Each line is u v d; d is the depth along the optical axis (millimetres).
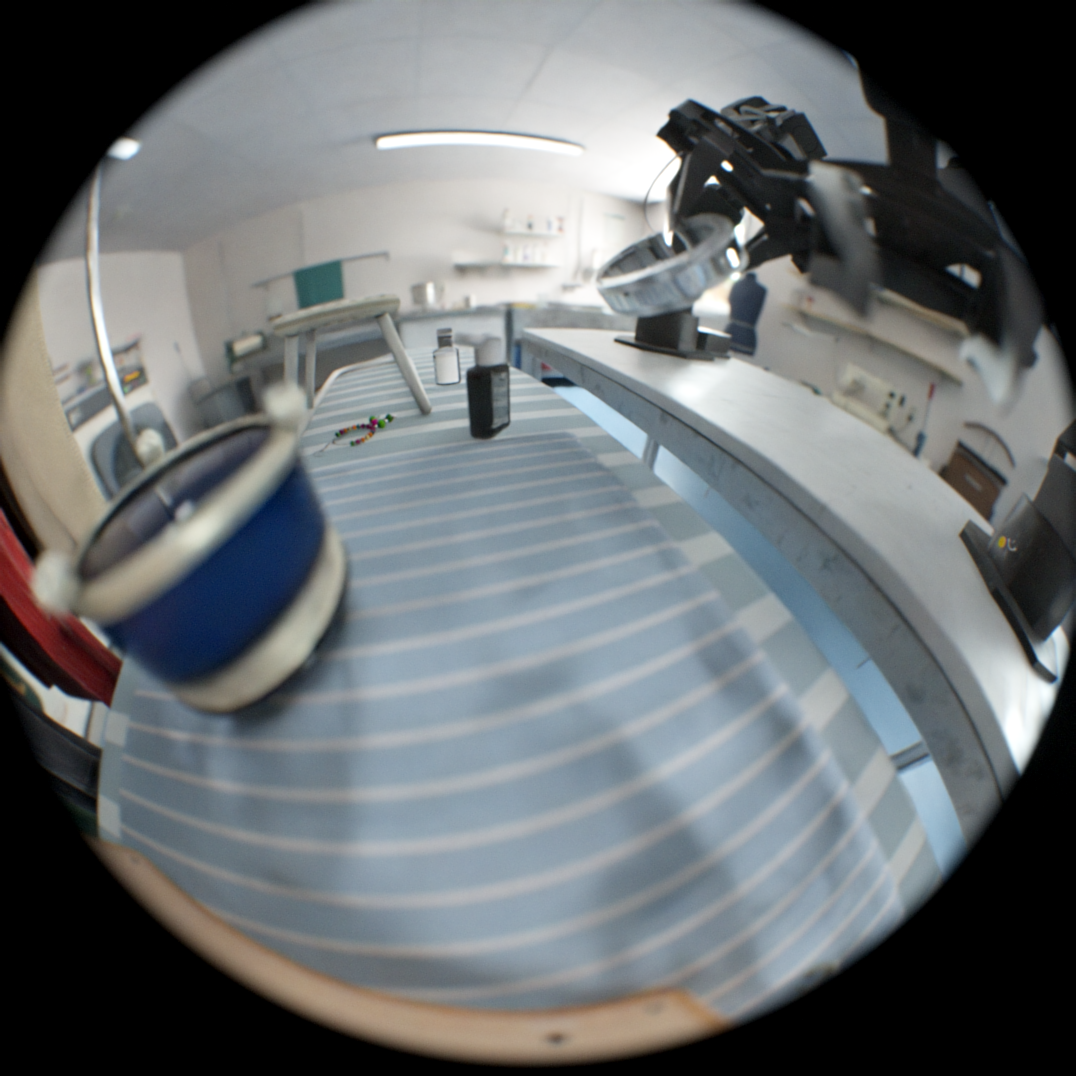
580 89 650
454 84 580
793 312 1583
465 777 72
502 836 58
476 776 72
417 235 2284
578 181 2085
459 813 62
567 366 485
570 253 2825
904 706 73
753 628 114
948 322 438
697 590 129
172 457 79
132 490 60
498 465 210
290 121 457
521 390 357
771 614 118
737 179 106
